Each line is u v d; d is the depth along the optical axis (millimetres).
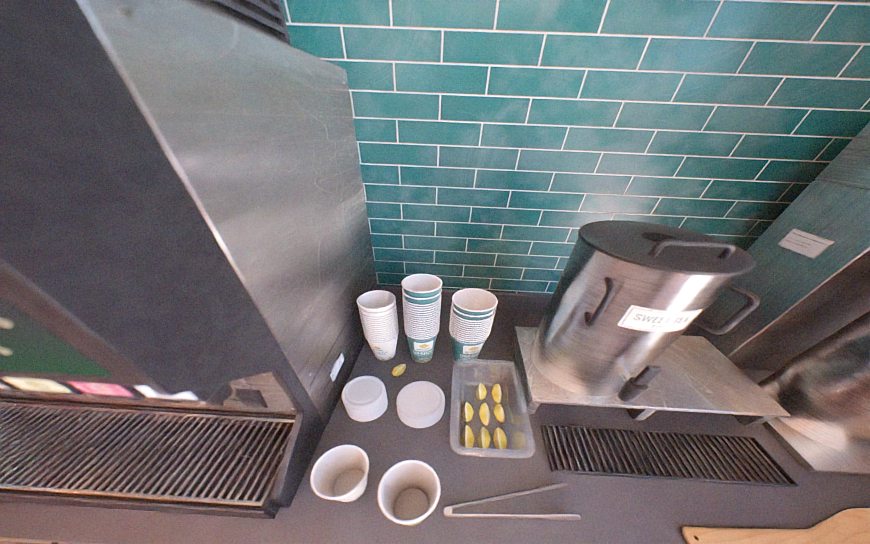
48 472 511
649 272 416
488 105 654
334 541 481
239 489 534
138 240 231
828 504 556
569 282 543
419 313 674
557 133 687
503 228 871
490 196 803
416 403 661
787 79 597
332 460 527
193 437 616
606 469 585
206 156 285
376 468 583
